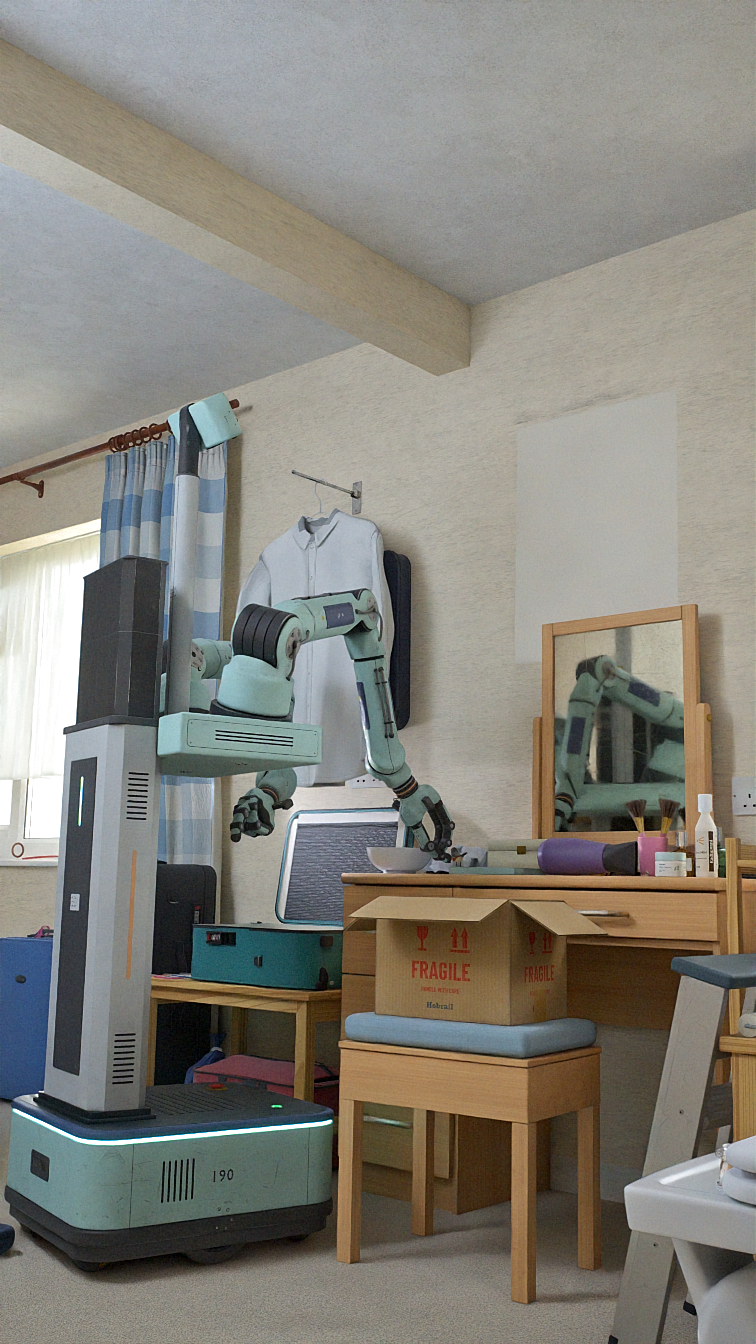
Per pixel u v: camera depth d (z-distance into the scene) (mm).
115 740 2560
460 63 2627
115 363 4183
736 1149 1390
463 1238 2669
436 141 2903
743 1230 1352
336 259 3292
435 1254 2548
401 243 3365
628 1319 1944
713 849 2597
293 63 2639
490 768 3445
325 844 3734
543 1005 2488
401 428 3832
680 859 2638
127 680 2596
